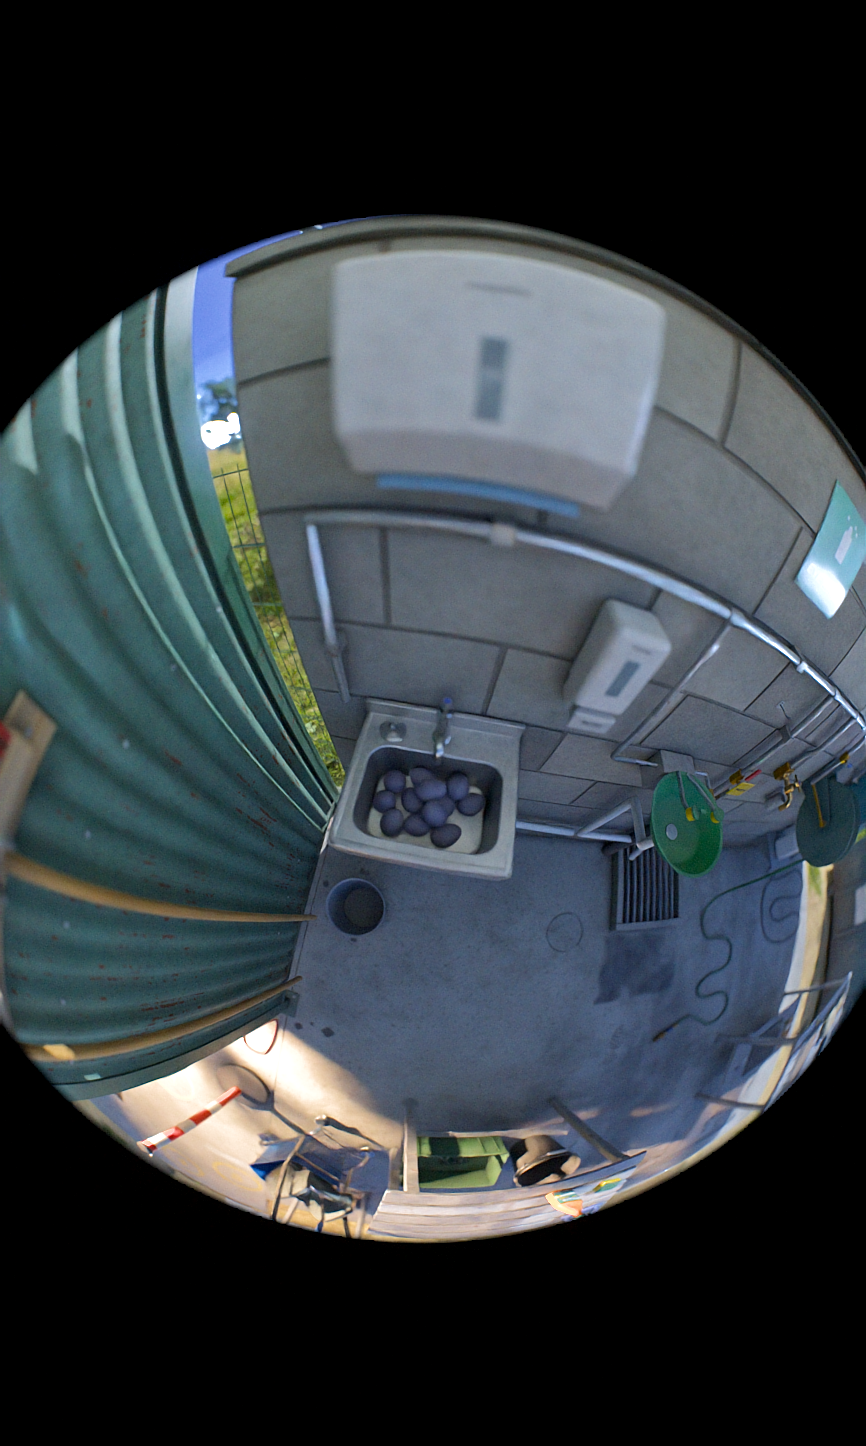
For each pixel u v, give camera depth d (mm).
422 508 382
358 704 821
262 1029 906
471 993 1100
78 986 142
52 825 190
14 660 125
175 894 448
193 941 475
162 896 405
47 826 182
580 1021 967
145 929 341
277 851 912
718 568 304
